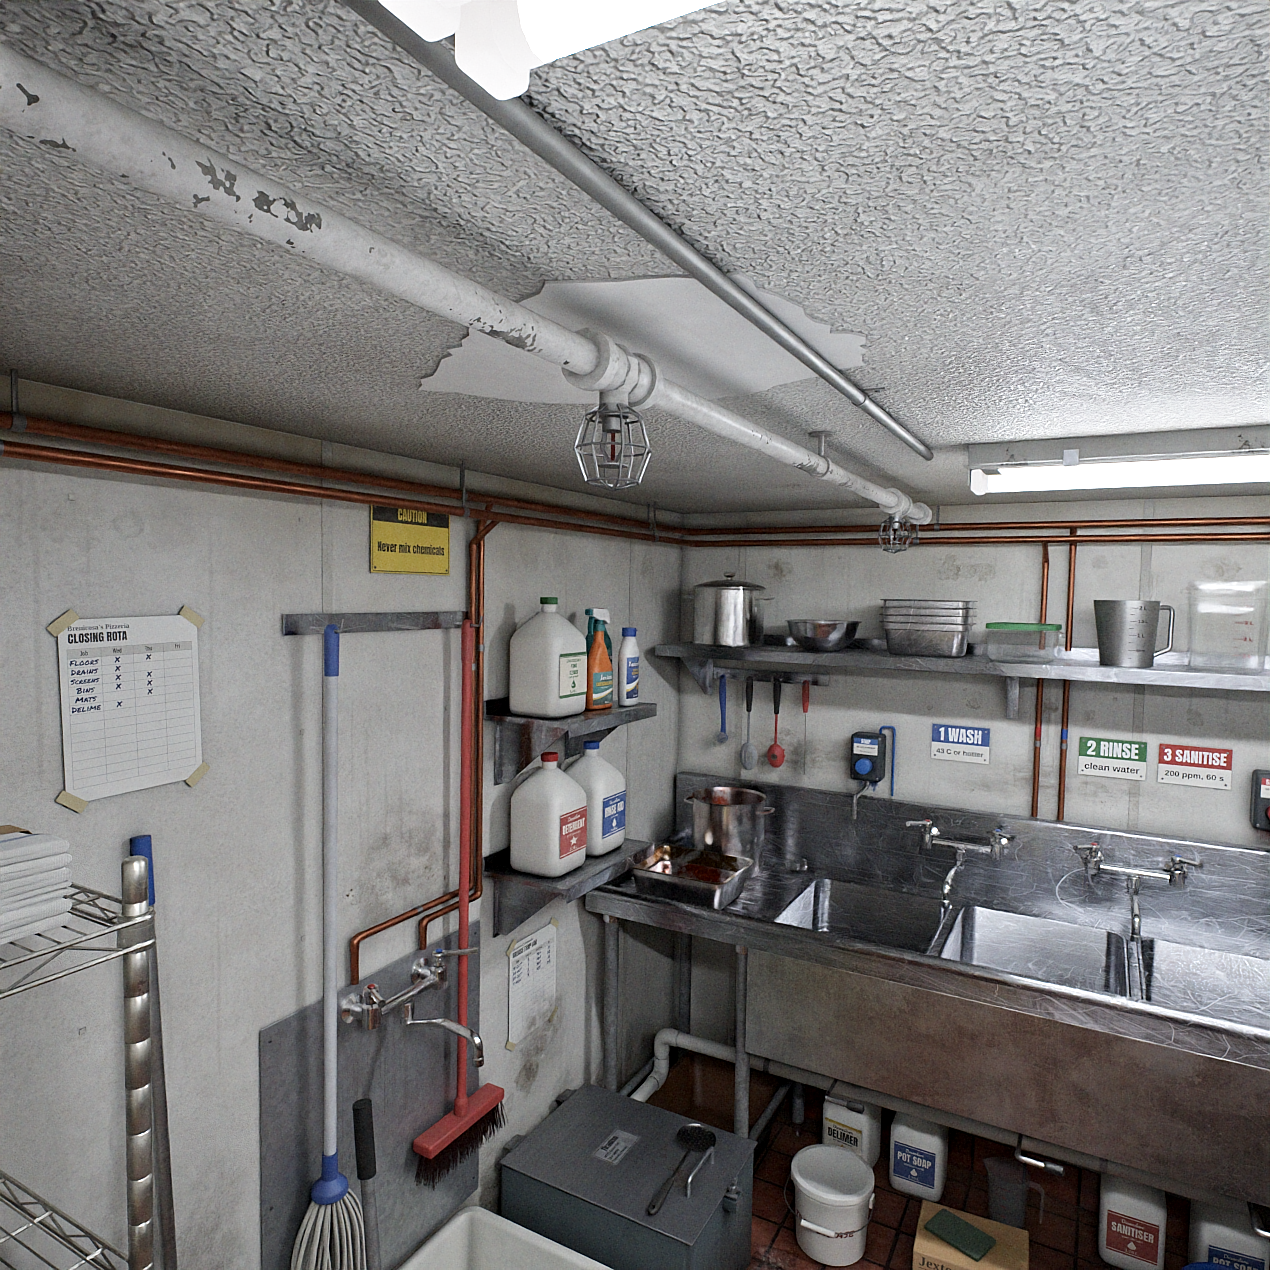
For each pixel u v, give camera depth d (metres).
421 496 1.884
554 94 0.483
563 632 2.061
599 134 0.525
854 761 2.700
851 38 0.430
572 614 2.439
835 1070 2.157
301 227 0.509
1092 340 0.923
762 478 2.072
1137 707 2.380
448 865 2.016
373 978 1.812
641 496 2.509
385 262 0.567
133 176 0.432
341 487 1.687
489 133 0.526
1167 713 2.347
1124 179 0.569
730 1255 2.111
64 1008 1.271
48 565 1.226
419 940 1.939
